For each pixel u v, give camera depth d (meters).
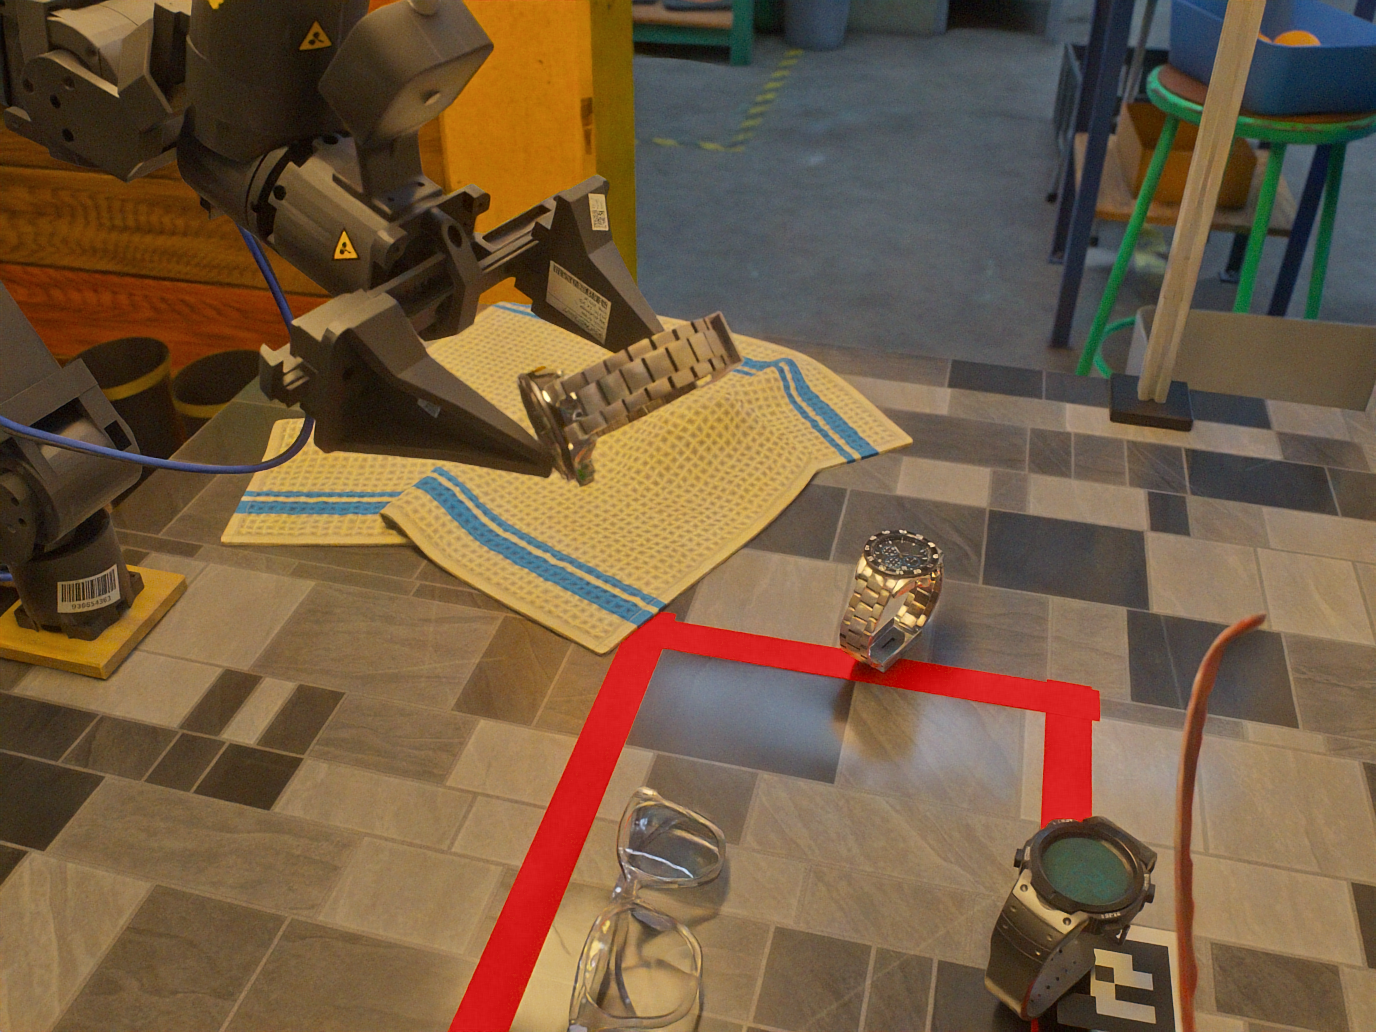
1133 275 2.810
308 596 0.768
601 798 0.637
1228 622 0.750
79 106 0.469
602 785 0.644
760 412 0.937
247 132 0.455
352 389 0.431
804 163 3.383
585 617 0.748
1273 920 0.575
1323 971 0.552
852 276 2.794
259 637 0.737
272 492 0.855
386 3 1.444
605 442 0.885
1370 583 0.781
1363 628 0.745
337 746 0.665
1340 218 3.104
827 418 0.936
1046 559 0.801
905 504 0.850
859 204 3.144
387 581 0.780
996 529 0.827
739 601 0.766
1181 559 0.801
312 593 0.770
